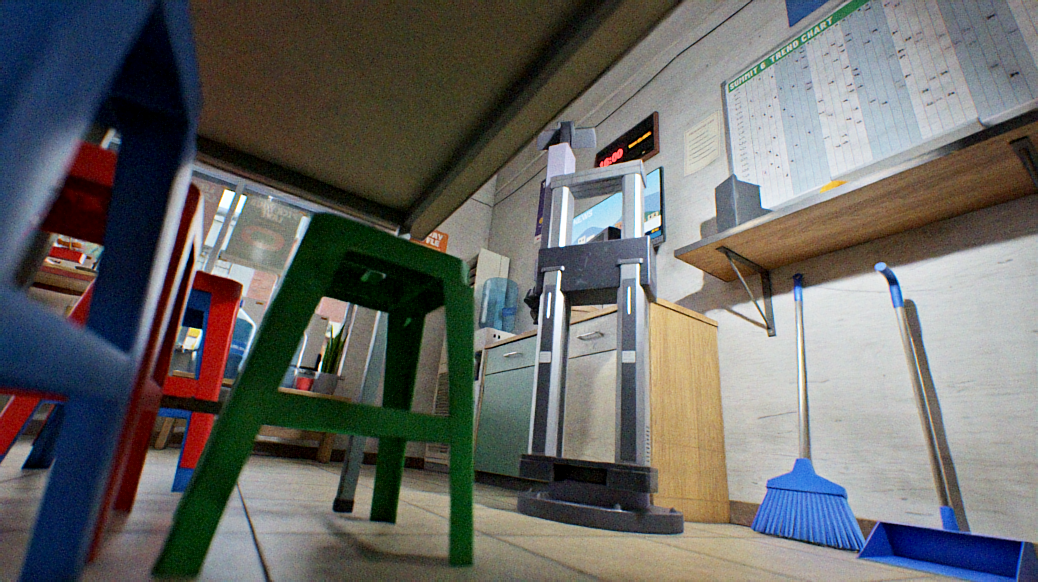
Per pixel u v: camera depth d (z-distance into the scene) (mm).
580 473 1220
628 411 1182
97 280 402
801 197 1713
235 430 484
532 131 825
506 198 4152
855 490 1334
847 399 1417
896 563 1021
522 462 1240
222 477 464
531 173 3848
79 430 378
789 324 1636
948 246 1311
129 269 415
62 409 1102
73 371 266
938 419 1224
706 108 2300
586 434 1764
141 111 442
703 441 1633
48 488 363
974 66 1367
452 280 718
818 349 1529
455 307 704
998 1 1362
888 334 1374
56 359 241
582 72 690
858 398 1393
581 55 662
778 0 2101
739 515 1586
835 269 1555
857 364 1420
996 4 1364
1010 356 1142
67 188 560
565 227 1524
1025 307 1144
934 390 1247
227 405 493
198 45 717
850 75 1689
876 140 1545
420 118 823
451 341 678
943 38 1460
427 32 652
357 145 917
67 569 360
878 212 1332
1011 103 1268
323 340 3247
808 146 1751
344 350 3310
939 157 1094
